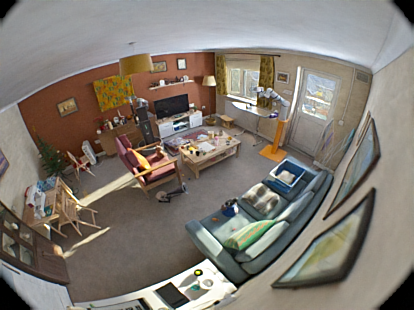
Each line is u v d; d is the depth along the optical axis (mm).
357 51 611
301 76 2402
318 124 2621
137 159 1887
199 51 3526
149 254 1505
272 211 1589
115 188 2498
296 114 2965
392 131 258
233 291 681
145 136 3041
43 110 1963
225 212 1589
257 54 2701
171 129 3916
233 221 1530
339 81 1828
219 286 730
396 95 237
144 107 2717
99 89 2596
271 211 1590
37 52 316
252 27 866
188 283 759
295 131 3193
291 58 2235
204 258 1485
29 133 1873
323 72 1974
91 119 2871
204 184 2580
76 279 873
